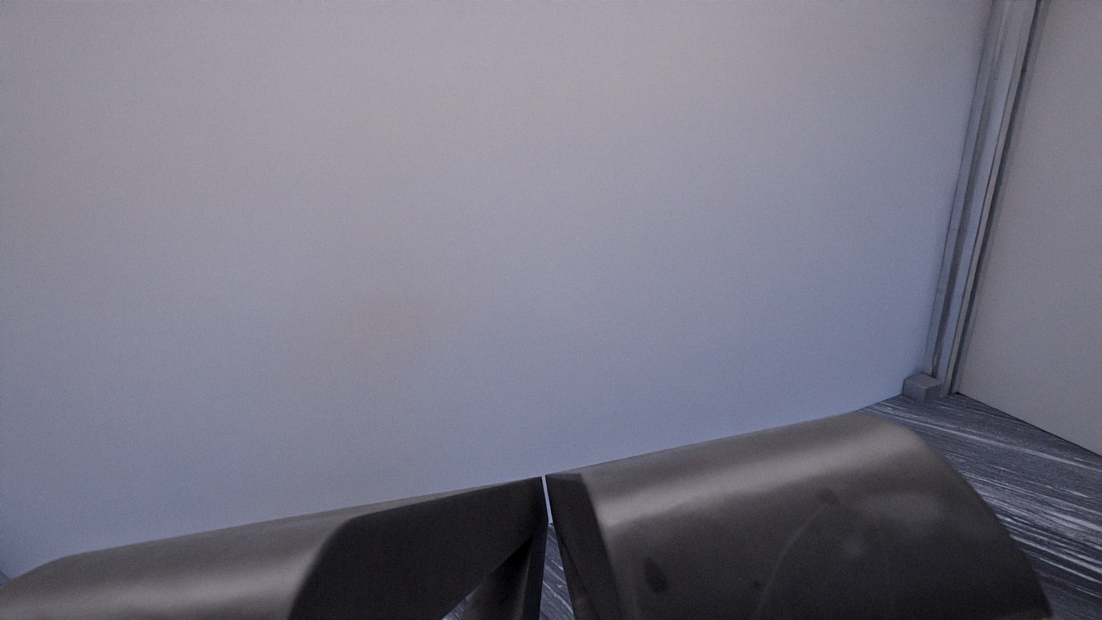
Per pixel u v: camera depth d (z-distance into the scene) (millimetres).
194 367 435
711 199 526
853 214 593
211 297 417
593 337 550
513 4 400
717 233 545
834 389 709
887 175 585
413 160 423
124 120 355
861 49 510
